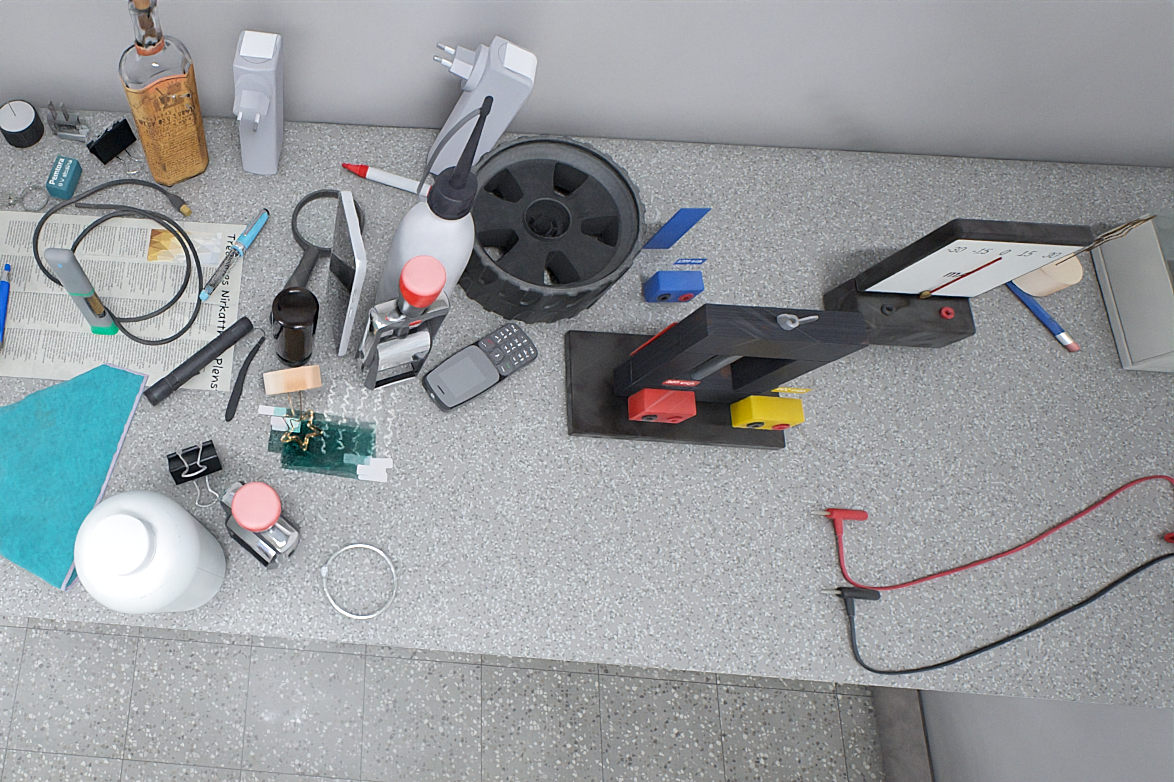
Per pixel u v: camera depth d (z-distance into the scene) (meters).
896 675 0.522
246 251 0.629
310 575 0.549
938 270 0.527
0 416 0.581
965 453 0.567
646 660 0.527
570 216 0.581
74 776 1.351
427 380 0.576
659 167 0.646
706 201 0.635
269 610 0.542
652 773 1.336
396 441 0.578
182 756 1.358
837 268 0.614
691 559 0.547
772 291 0.609
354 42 0.572
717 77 0.578
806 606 0.536
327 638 0.536
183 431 0.583
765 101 0.600
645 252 0.622
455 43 0.565
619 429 0.565
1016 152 0.636
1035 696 0.516
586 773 1.337
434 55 0.579
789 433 0.574
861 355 0.592
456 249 0.474
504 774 1.339
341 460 0.574
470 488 0.566
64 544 0.555
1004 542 0.547
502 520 0.558
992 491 0.558
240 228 0.635
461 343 0.601
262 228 0.635
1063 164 0.640
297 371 0.531
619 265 0.560
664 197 0.637
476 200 0.591
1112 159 0.635
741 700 1.369
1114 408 0.575
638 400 0.517
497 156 0.590
